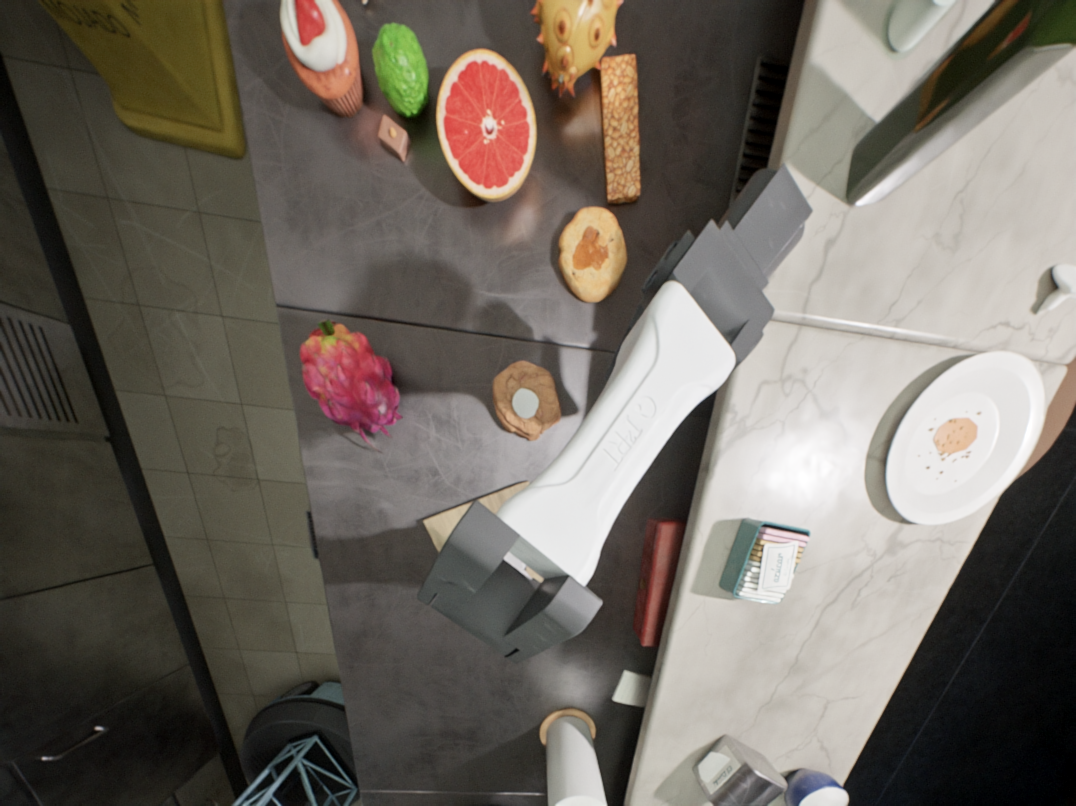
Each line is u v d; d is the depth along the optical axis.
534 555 0.213
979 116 0.270
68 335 1.069
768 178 0.247
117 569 1.233
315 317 0.505
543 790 0.894
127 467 1.288
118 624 1.246
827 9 0.307
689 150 0.462
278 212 0.461
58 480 1.066
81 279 1.121
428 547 0.641
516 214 0.475
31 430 1.017
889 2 0.308
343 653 0.712
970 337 0.410
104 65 0.872
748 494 0.464
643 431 0.209
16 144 0.976
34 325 0.997
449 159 0.418
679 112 0.448
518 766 0.858
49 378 1.033
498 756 0.842
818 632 0.554
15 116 0.971
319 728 1.485
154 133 0.991
